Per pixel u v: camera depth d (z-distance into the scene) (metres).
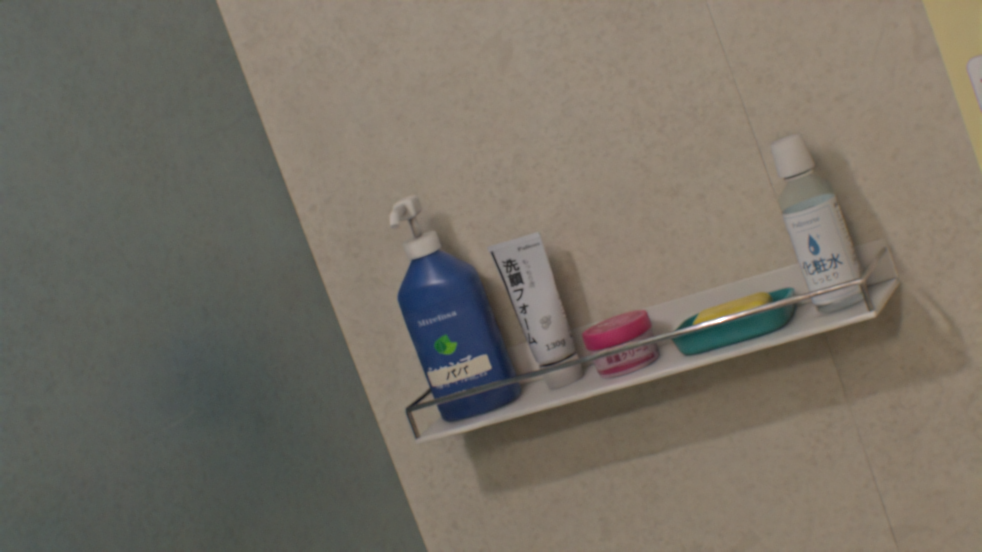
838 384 2.365
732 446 2.420
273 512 2.315
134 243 2.224
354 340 2.533
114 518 2.078
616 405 2.451
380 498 2.510
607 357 2.340
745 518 2.437
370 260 2.502
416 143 2.449
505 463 2.512
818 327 2.234
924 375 2.332
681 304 2.394
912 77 2.258
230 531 2.238
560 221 2.419
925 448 2.351
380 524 2.495
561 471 2.492
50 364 2.055
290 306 2.451
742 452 2.418
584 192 2.402
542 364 2.396
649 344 2.345
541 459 2.496
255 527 2.278
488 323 2.400
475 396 2.400
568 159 2.398
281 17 2.463
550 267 2.436
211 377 2.281
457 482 2.537
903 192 2.291
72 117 2.186
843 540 2.407
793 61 2.293
